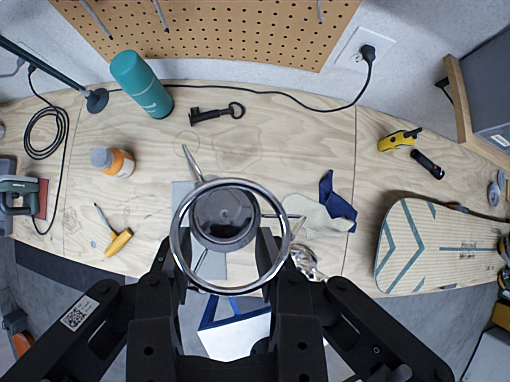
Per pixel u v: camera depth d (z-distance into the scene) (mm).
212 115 479
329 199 505
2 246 1296
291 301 64
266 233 105
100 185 490
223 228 129
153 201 497
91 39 274
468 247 480
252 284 61
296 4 219
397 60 300
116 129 491
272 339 62
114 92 489
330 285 71
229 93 502
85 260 489
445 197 531
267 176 507
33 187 443
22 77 353
